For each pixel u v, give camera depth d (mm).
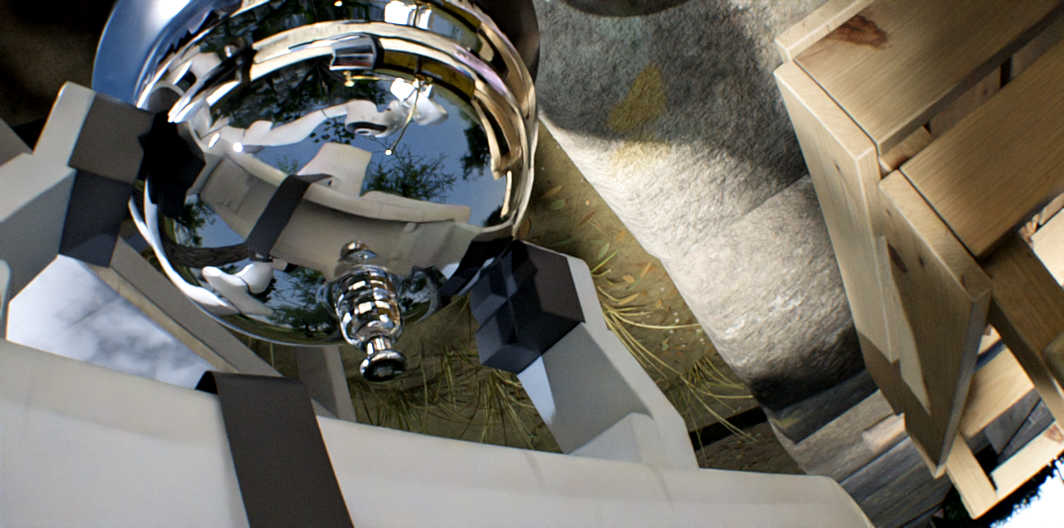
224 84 84
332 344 115
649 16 245
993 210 196
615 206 334
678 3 245
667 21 249
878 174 244
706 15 253
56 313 334
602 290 1660
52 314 333
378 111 87
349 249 94
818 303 475
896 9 246
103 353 370
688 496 92
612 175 302
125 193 78
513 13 120
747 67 281
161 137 88
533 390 126
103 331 358
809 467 846
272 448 58
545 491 77
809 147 290
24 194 65
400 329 96
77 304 336
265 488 55
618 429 109
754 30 266
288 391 65
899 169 233
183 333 398
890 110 231
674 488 91
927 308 251
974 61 219
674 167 312
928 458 484
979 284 190
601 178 309
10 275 58
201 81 86
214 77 85
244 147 84
